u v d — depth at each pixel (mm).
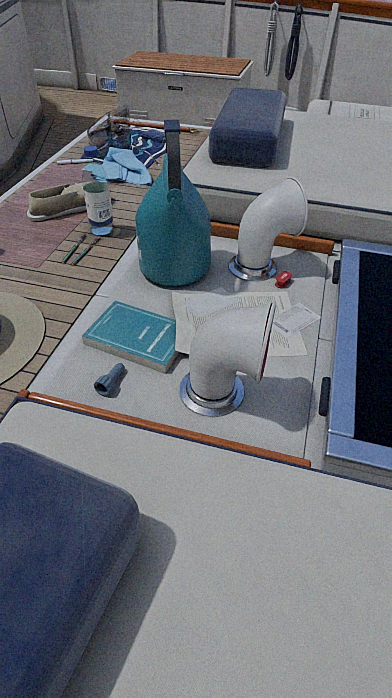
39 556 411
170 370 875
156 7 3541
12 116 2887
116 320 942
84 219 1293
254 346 659
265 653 442
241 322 677
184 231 946
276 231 1013
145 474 582
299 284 1079
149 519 539
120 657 438
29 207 1274
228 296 1041
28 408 658
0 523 432
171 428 736
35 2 3877
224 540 522
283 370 878
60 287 1061
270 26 3146
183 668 432
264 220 993
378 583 489
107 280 1091
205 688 421
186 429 777
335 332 880
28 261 1136
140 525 488
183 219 926
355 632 455
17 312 977
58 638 371
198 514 544
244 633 454
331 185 1199
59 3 3831
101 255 1160
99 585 412
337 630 456
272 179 1221
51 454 602
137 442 617
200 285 1072
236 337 674
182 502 555
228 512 546
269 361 895
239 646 446
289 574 495
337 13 2924
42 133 3437
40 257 1149
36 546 417
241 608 471
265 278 1088
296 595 480
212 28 3463
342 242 1120
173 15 3544
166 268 1016
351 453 681
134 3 3620
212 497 560
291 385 850
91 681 424
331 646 446
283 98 1450
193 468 589
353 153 1362
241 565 502
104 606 442
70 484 463
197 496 561
